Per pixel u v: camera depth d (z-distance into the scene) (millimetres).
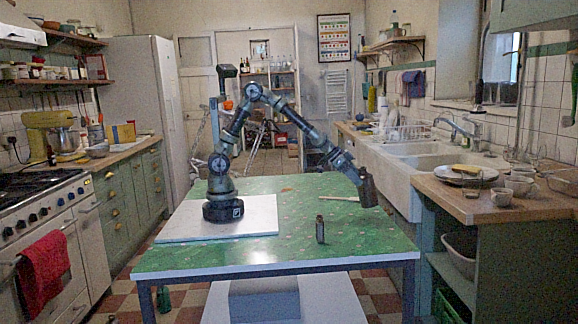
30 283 1632
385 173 2067
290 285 1781
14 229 1596
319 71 4854
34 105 2612
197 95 4790
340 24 4723
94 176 2351
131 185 2936
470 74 2763
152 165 3441
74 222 1942
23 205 1654
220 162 1407
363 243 1193
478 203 1267
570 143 1509
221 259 1139
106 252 2447
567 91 1509
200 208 1579
